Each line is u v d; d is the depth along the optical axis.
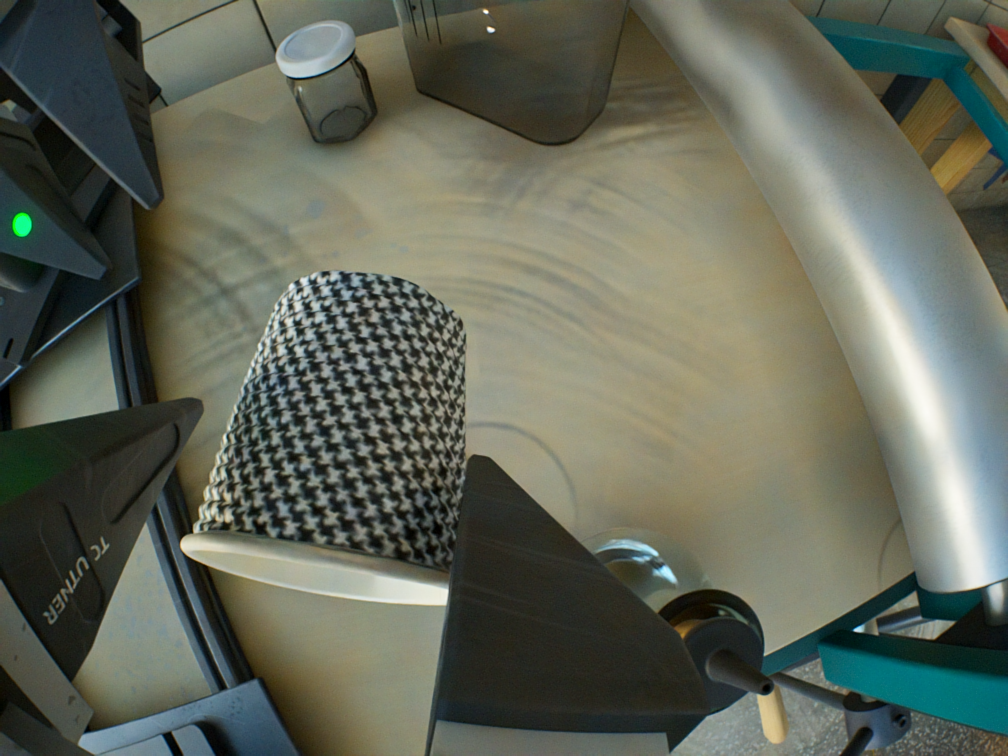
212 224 0.309
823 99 0.193
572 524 0.247
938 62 0.486
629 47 0.360
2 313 0.255
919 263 0.167
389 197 0.310
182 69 0.434
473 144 0.323
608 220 0.302
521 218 0.303
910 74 0.514
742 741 0.928
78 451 0.060
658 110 0.334
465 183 0.313
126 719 0.205
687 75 0.274
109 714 0.205
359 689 0.221
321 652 0.226
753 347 0.275
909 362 0.172
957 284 0.158
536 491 0.253
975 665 0.129
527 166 0.316
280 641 0.228
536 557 0.065
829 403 0.264
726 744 0.929
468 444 0.260
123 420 0.075
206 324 0.285
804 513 0.245
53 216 0.074
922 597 0.252
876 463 0.252
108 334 0.262
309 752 0.208
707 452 0.257
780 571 0.236
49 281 0.261
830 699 0.314
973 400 0.150
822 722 0.925
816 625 0.225
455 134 0.327
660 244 0.297
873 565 0.233
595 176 0.313
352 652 0.227
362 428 0.087
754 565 0.237
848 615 0.260
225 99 0.353
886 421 0.190
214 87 0.361
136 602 0.231
